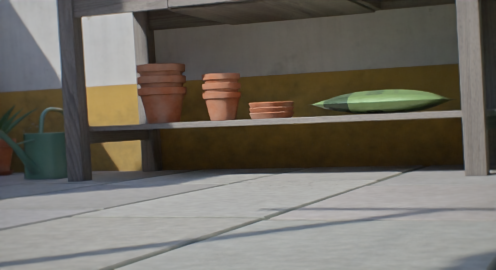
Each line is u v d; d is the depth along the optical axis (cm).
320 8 273.9
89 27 341.1
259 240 122.2
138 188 235.7
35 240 132.0
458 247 108.1
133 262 109.1
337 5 268.3
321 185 220.1
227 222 145.8
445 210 150.8
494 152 275.5
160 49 329.4
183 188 229.3
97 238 131.4
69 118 278.7
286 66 310.1
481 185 200.0
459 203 161.7
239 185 232.4
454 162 288.4
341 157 303.4
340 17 301.5
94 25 340.2
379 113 263.1
